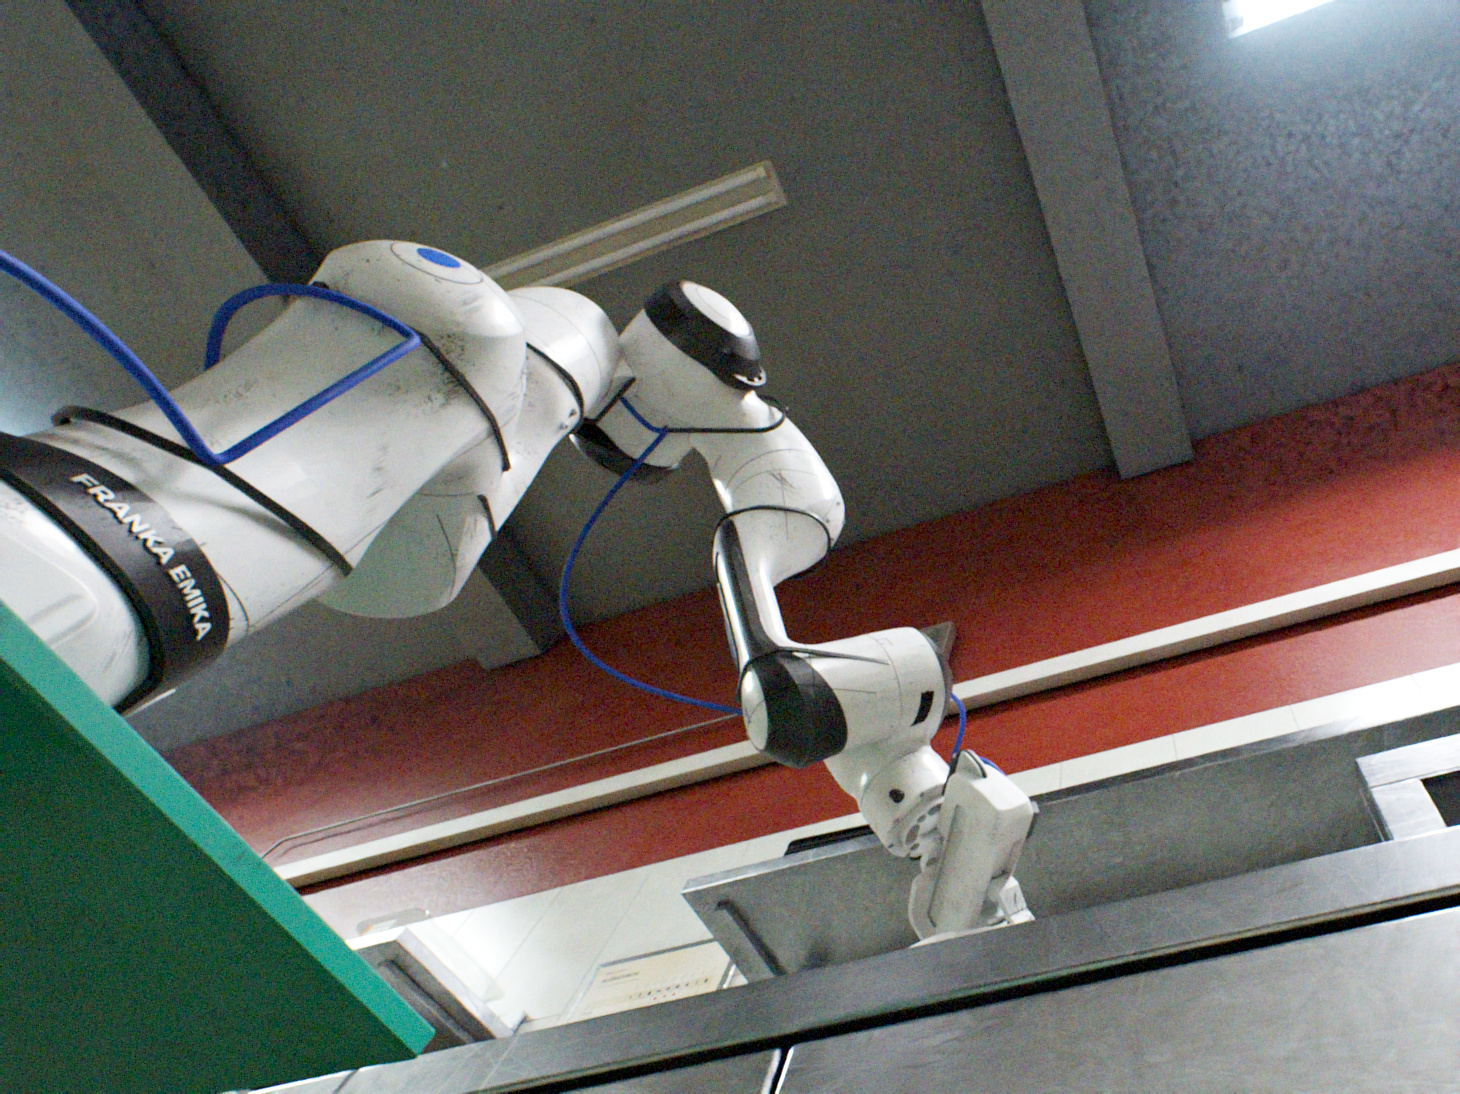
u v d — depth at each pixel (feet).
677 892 5.853
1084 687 6.601
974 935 1.452
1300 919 1.275
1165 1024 1.197
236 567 1.215
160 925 0.827
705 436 2.683
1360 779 2.407
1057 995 1.298
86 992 0.878
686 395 2.578
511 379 1.658
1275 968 1.221
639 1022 1.521
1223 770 3.722
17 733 0.710
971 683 6.904
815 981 1.474
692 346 2.494
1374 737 3.631
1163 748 5.566
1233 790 3.779
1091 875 4.043
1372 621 6.153
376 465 1.436
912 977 1.413
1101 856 3.981
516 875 6.792
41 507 1.011
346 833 8.602
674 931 5.482
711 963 5.038
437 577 1.797
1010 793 2.132
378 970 4.604
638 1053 1.456
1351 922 1.269
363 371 1.350
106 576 1.051
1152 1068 1.145
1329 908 1.274
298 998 0.883
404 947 4.593
